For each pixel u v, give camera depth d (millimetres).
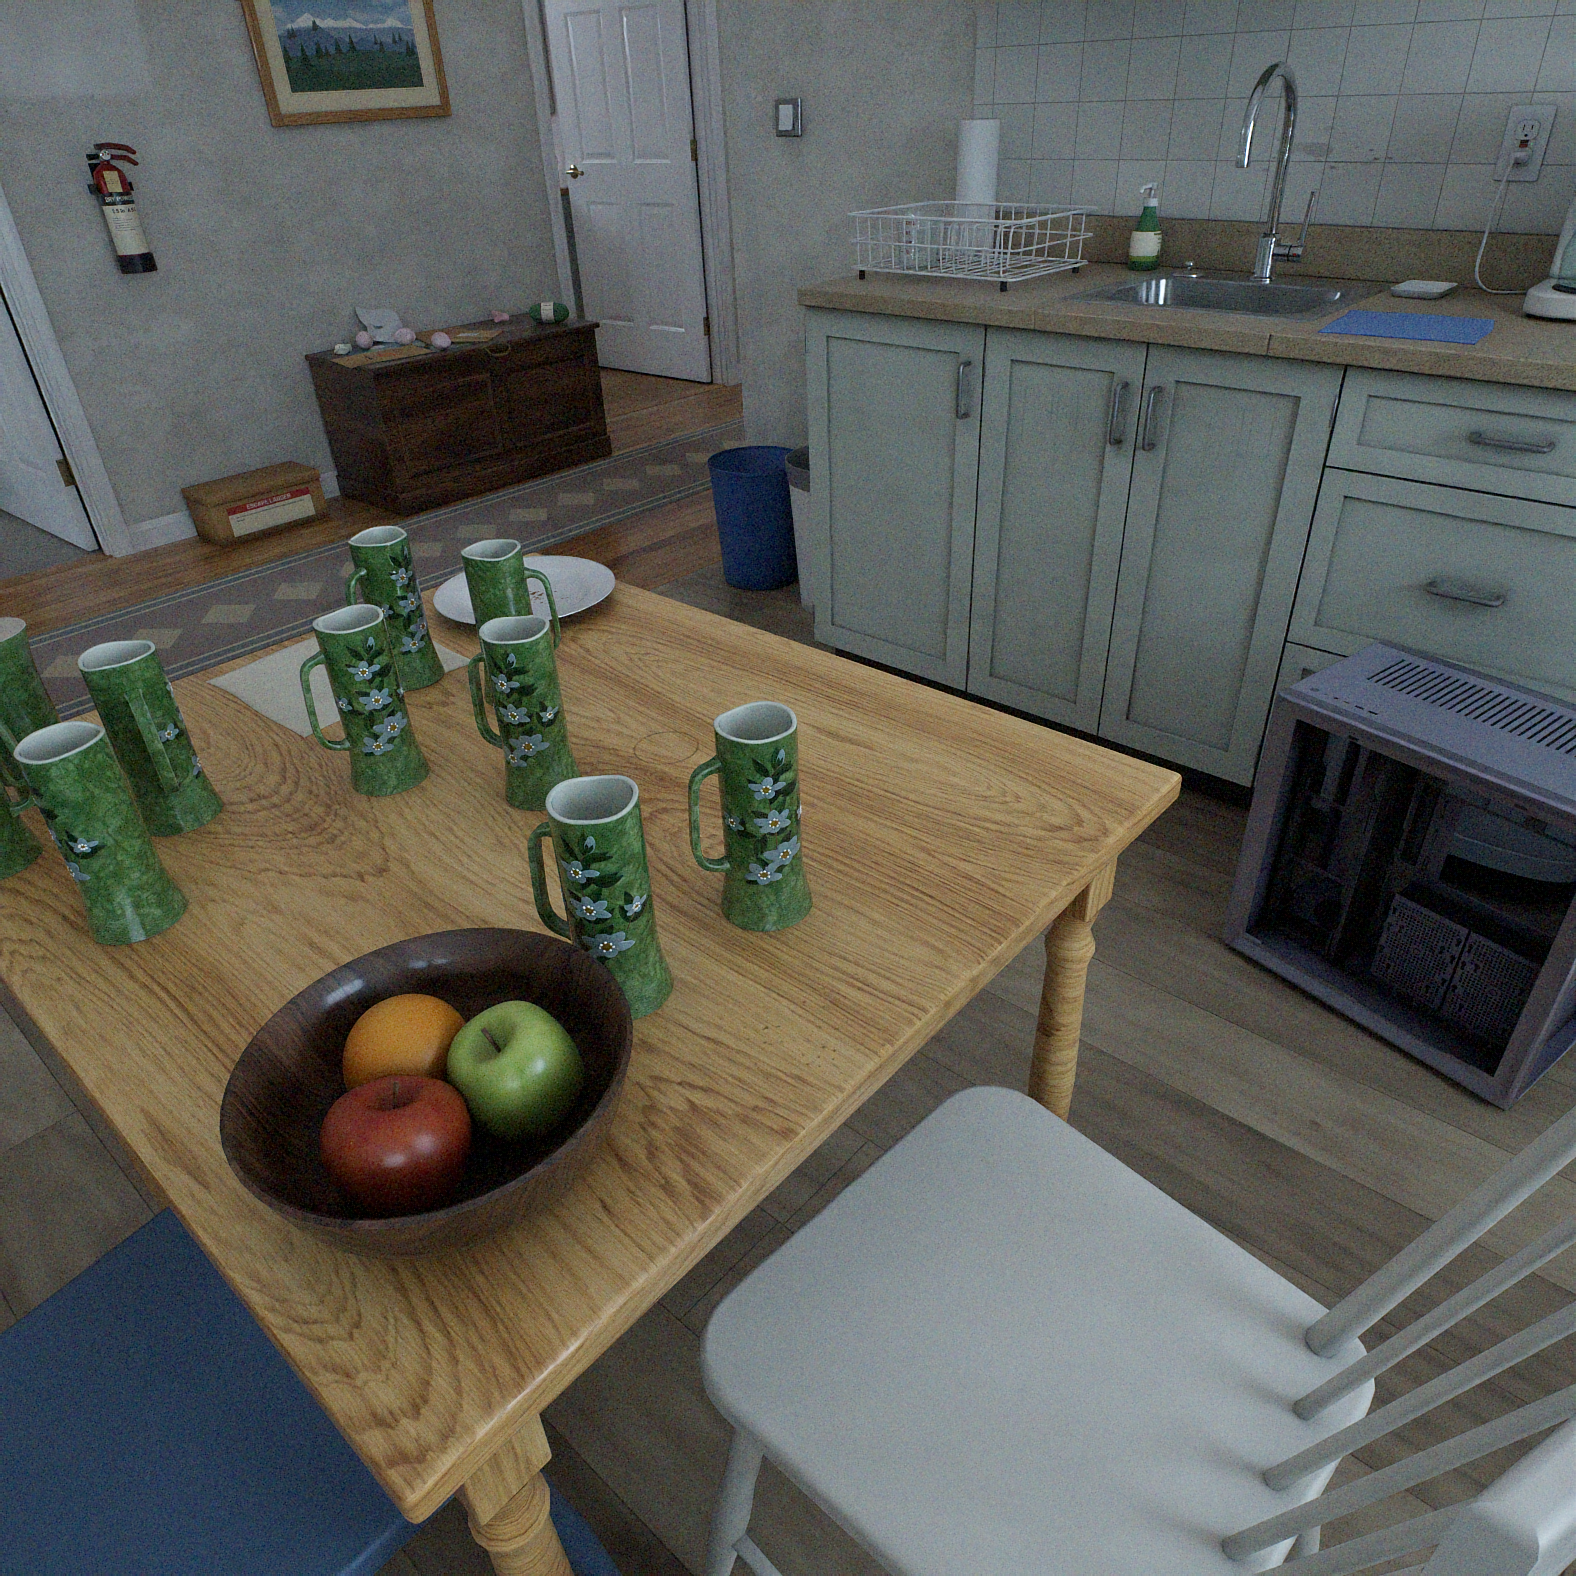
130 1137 629
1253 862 1739
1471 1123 1519
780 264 3029
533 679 851
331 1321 528
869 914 777
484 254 4340
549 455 4328
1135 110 2253
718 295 5343
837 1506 728
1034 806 885
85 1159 1549
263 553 3681
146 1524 728
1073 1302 841
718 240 5202
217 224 3599
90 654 844
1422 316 1754
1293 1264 1348
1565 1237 577
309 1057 615
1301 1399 761
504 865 842
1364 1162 1471
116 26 3218
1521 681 1682
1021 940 767
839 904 788
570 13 5115
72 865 747
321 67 3658
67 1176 1525
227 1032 698
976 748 966
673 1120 626
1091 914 961
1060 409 2007
